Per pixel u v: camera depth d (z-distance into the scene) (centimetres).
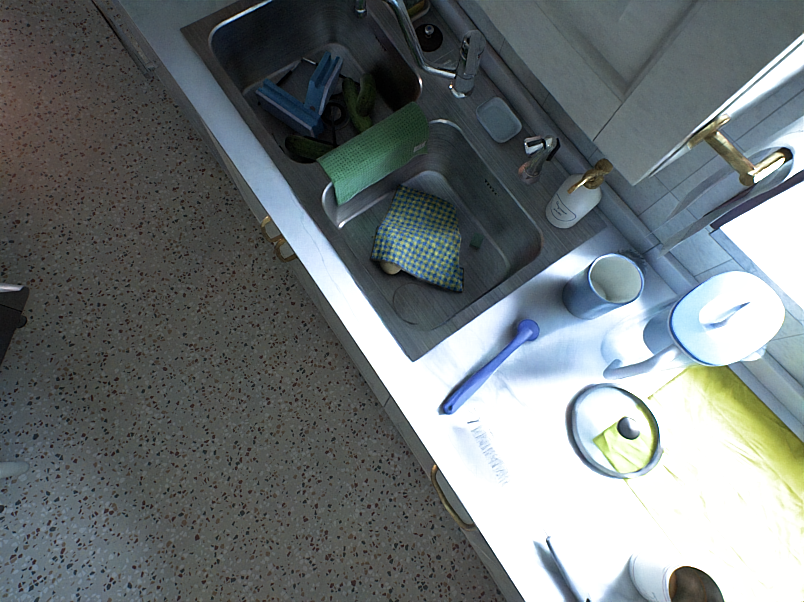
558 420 96.7
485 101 113.1
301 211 105.8
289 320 190.4
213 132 109.6
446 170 127.3
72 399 179.5
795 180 75.1
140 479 173.6
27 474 173.0
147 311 188.8
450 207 125.1
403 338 99.0
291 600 166.3
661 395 99.0
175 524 170.5
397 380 97.1
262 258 196.6
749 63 37.4
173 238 197.0
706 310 77.6
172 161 205.7
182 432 178.0
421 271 120.4
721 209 56.3
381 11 119.9
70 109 209.2
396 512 174.3
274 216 105.2
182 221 199.0
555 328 101.6
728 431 97.9
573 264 105.6
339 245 103.7
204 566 167.7
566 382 98.8
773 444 97.8
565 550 90.9
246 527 171.0
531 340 97.6
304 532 171.3
